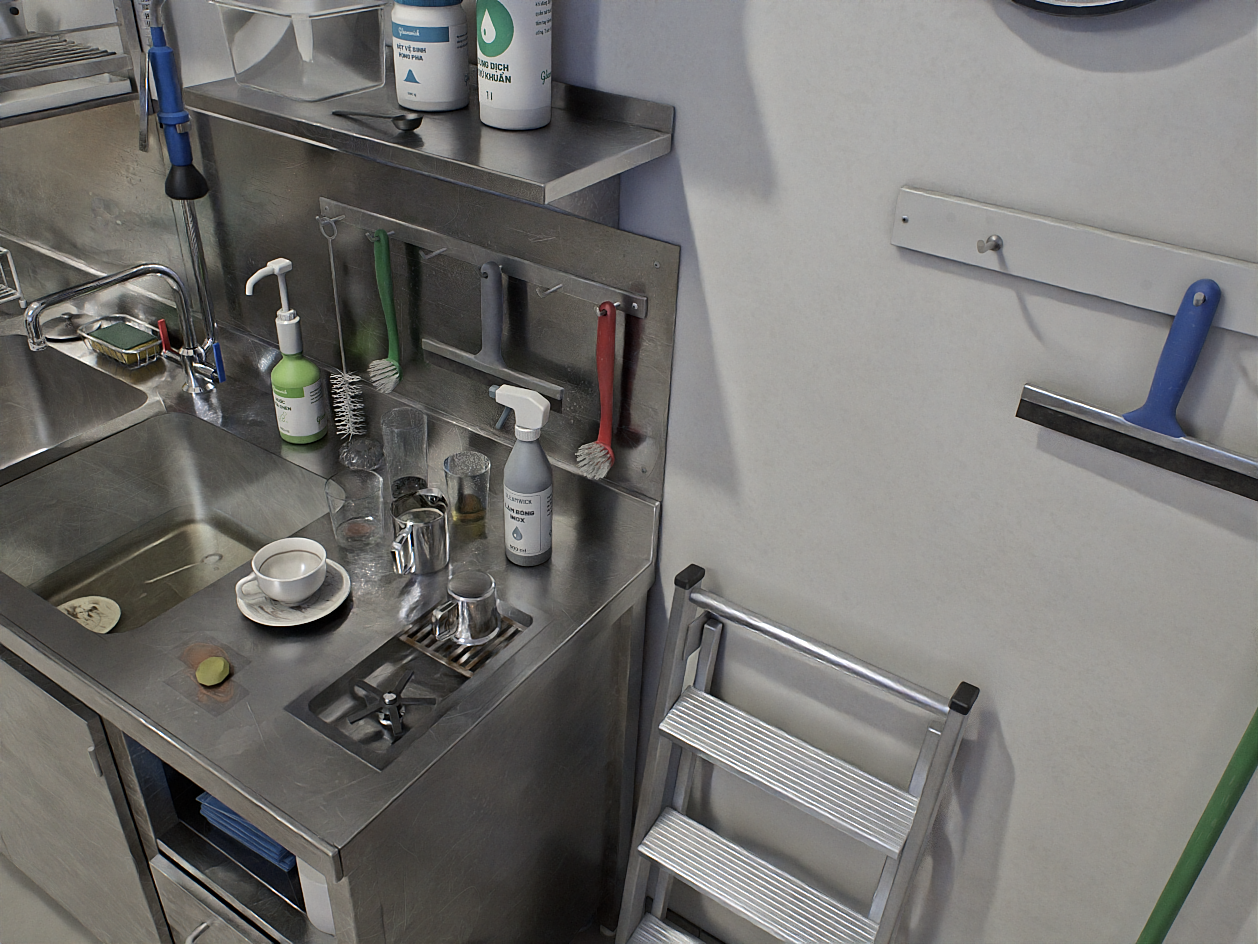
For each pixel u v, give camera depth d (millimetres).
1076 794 1284
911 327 1137
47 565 1706
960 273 1080
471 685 1285
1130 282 977
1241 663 1094
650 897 1913
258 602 1380
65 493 1692
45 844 1691
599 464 1424
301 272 1680
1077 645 1193
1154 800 1226
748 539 1401
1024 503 1153
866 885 1571
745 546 1410
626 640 1537
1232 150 899
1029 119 979
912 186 1066
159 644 1324
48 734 1422
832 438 1256
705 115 1164
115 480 1762
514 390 1374
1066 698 1232
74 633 1334
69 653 1304
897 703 1381
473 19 1282
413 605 1406
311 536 1523
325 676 1287
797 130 1111
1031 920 1416
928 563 1258
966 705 1228
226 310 1845
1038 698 1254
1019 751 1304
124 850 1460
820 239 1151
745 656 1502
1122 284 982
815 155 1112
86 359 1940
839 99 1071
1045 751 1282
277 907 1346
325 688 1271
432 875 1305
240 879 1378
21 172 2030
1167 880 1265
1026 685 1255
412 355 1617
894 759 1428
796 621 1418
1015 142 994
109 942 1738
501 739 1337
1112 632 1161
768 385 1275
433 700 1283
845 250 1140
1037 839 1349
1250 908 1217
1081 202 985
